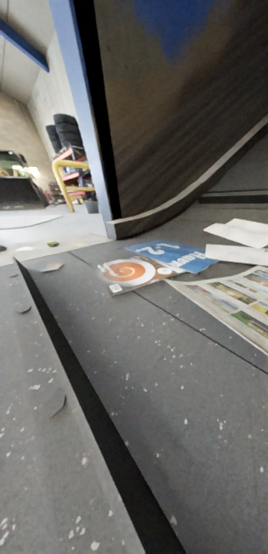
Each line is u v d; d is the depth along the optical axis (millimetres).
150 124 481
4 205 4184
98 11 284
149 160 560
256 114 842
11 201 4243
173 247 528
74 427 118
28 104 7312
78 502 88
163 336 199
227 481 96
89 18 282
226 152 876
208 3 389
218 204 780
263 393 138
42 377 152
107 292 297
